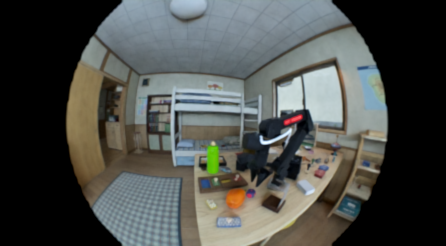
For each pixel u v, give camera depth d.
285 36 0.983
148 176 1.223
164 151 2.366
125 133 1.734
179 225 0.531
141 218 0.390
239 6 0.587
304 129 0.400
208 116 2.981
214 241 0.131
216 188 0.397
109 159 1.071
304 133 0.388
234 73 2.832
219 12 0.708
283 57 1.503
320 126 0.975
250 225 0.196
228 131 3.198
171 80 2.551
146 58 1.469
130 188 0.741
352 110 0.449
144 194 0.784
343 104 0.592
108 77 0.798
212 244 0.119
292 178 0.427
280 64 1.626
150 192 0.877
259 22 0.837
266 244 0.326
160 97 2.480
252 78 2.757
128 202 0.485
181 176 1.514
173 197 0.945
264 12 0.622
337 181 0.512
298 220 0.498
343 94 0.570
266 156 0.352
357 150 0.336
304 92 1.227
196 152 1.976
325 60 0.688
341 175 0.484
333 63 0.593
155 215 0.539
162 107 2.526
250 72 2.668
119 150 1.712
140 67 1.755
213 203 0.300
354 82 0.341
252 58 1.904
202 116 2.927
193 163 1.967
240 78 3.189
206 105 1.982
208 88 2.919
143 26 0.560
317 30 0.512
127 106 1.807
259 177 0.319
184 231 0.473
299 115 0.376
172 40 1.172
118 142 1.677
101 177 0.452
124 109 1.639
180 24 0.837
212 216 0.240
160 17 0.554
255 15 0.714
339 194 0.385
